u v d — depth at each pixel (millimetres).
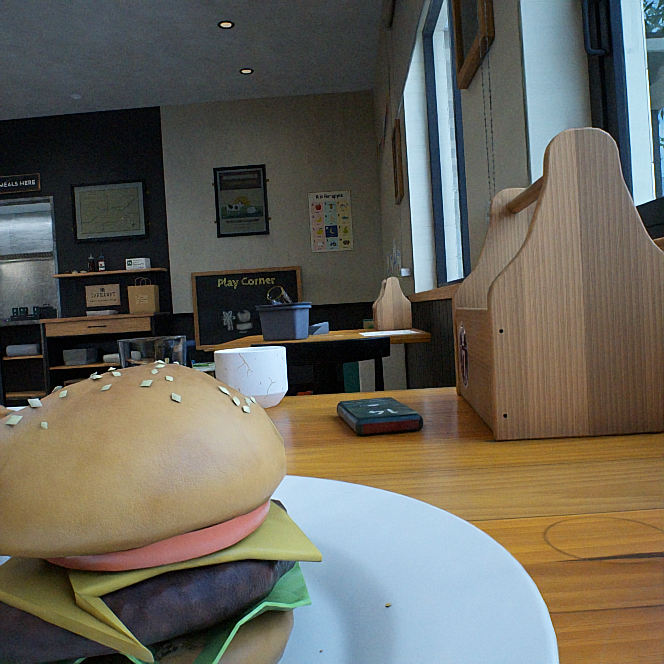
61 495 134
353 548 233
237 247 6082
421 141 3334
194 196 6072
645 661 173
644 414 454
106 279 6129
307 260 6069
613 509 301
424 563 206
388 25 3322
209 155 6052
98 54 4756
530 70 1156
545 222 454
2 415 489
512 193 686
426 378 3027
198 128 6044
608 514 295
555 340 457
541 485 349
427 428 531
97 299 6125
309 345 2000
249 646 158
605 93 1105
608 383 456
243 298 6070
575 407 458
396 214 4199
